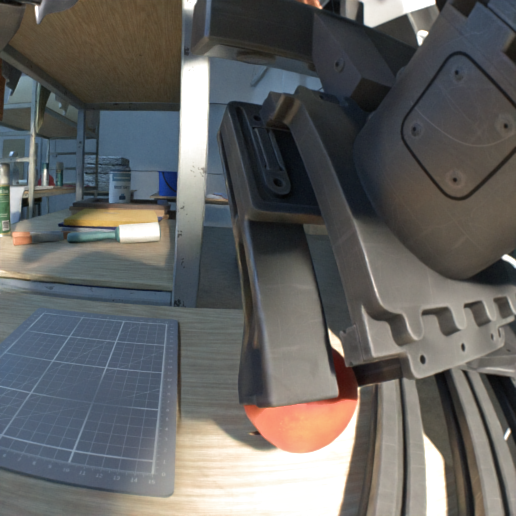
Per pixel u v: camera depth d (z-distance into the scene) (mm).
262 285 82
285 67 135
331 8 5187
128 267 607
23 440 173
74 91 1509
